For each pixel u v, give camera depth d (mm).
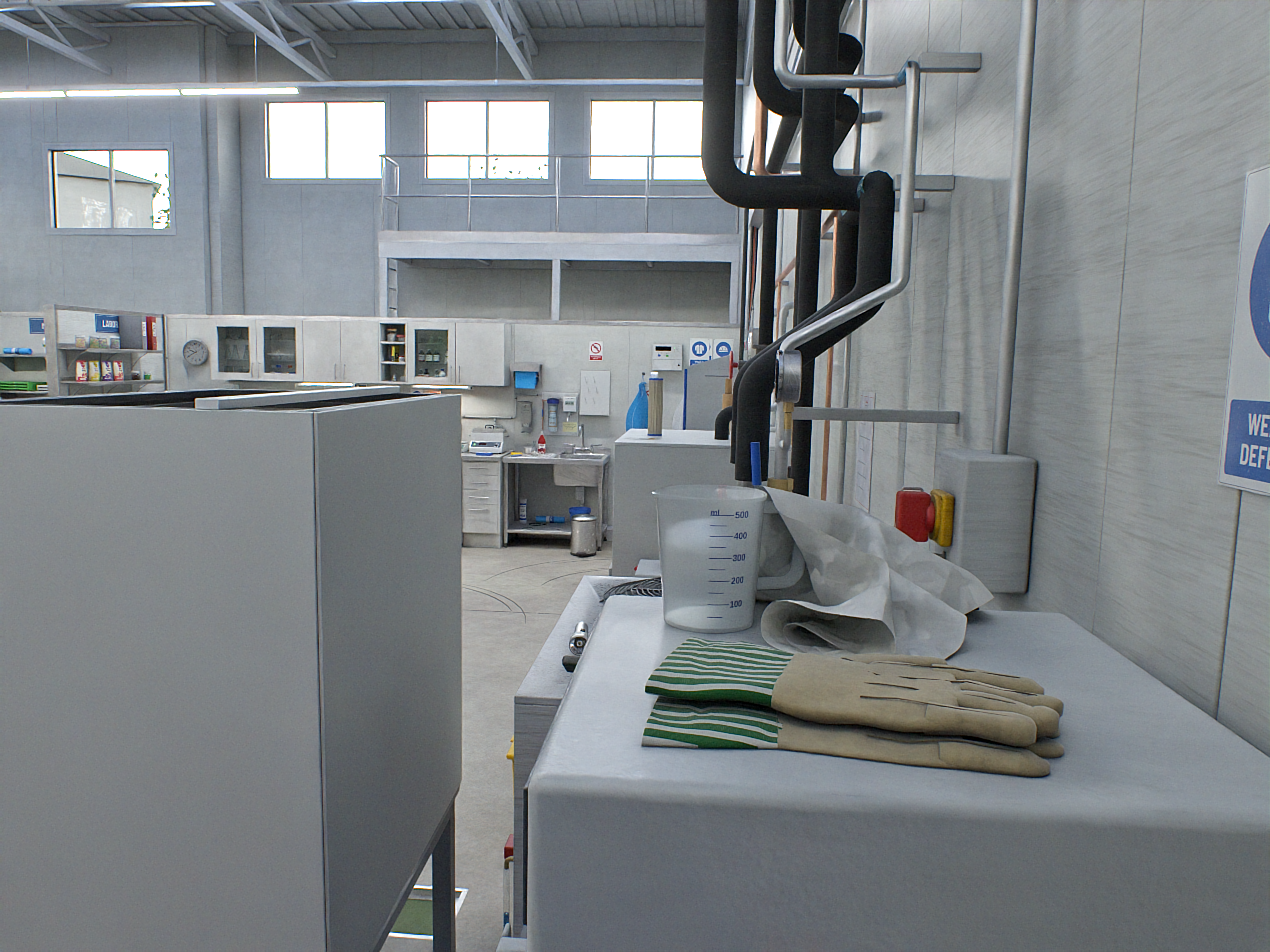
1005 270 1159
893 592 782
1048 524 1093
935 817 485
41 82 12958
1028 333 1181
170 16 12499
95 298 13283
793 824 492
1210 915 479
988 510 1141
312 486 1329
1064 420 1054
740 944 503
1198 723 599
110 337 8736
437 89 13296
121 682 1387
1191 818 477
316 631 1357
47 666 1392
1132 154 901
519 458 9059
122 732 1397
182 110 12840
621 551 3770
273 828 1400
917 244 1828
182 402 2015
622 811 499
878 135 2290
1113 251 937
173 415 1330
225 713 1382
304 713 1373
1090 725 593
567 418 9413
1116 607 906
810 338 1498
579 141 13221
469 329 9245
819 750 541
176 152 12921
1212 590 736
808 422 2702
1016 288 1155
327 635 1383
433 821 2021
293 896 1412
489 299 13609
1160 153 843
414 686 1847
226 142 13247
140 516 1352
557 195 12131
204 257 13080
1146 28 875
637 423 9420
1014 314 1159
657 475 3719
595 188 13284
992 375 1325
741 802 494
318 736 1376
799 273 2672
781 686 586
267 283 13857
